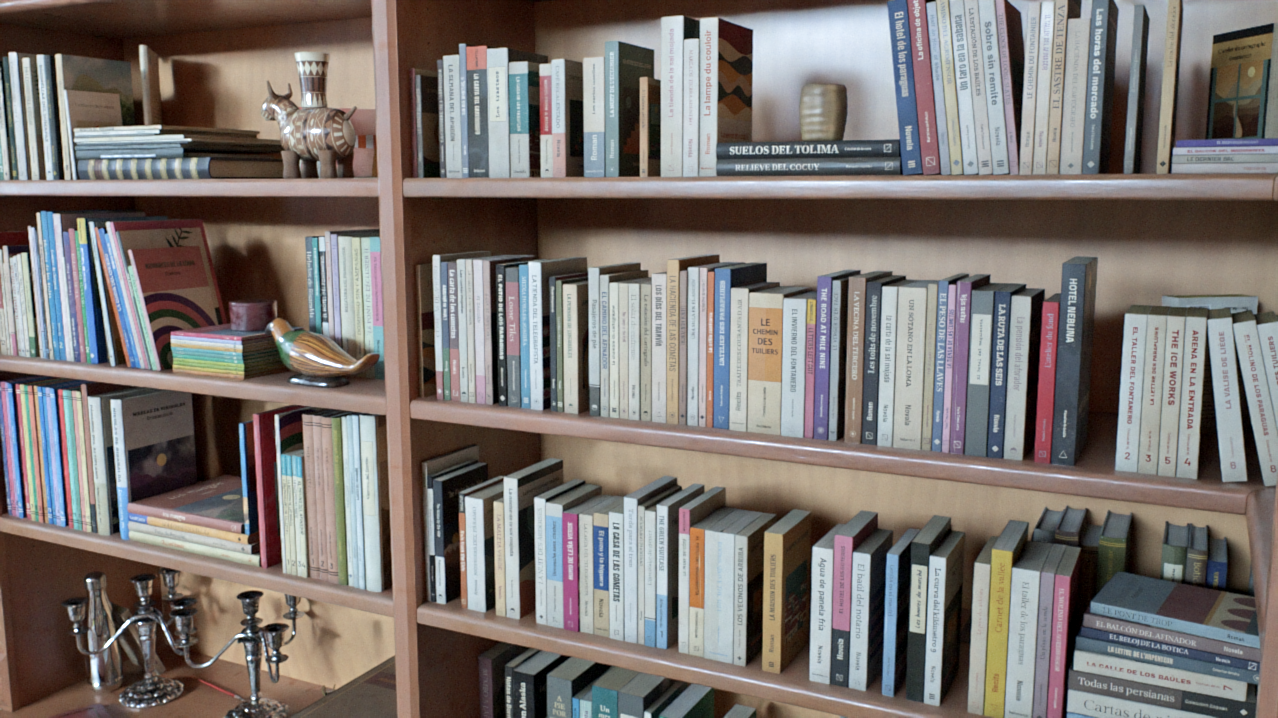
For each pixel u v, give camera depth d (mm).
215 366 1904
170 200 2407
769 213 1788
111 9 1999
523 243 1953
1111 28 1251
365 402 1731
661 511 1553
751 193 1394
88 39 2333
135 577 2318
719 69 1432
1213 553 1484
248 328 1937
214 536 1963
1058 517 1605
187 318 2035
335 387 1803
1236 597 1332
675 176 1469
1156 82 1510
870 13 1672
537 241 1994
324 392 1771
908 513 1751
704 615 1542
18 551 2271
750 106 1535
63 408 2105
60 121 2018
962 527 1715
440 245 1742
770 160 1409
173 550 2012
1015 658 1354
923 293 1344
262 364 1909
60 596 2364
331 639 2366
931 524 1465
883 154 1342
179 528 2002
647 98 1473
